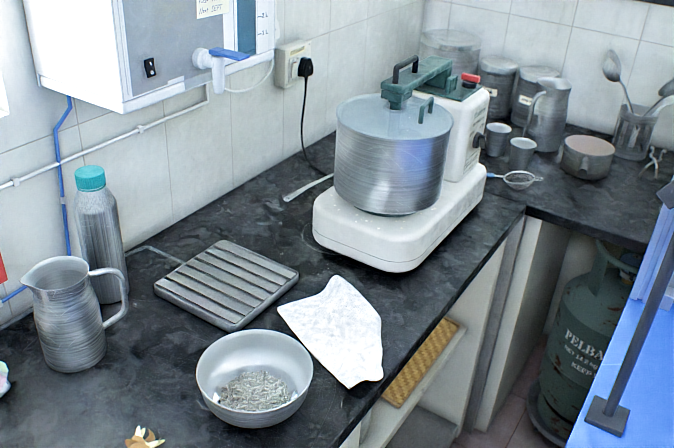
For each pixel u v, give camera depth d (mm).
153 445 879
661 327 1223
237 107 1460
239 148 1517
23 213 1062
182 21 950
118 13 847
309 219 1448
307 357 971
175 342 1083
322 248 1350
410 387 1560
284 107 1621
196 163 1402
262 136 1581
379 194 1216
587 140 1767
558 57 1963
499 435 2001
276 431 933
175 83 985
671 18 1745
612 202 1594
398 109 1231
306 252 1335
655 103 1695
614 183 1686
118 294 1155
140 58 905
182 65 981
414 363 1632
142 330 1103
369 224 1252
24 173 1039
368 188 1218
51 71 966
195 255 1304
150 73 922
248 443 912
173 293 1188
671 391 1076
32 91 1002
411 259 1252
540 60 1997
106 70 892
